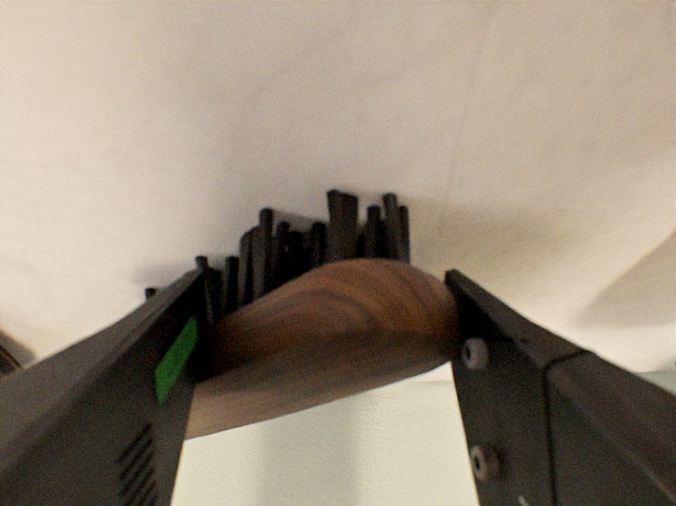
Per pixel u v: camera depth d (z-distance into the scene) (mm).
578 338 202
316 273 73
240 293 93
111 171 79
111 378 57
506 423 67
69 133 71
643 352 236
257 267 92
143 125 70
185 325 82
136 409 64
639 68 67
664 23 60
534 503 59
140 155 76
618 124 78
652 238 118
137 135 72
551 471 55
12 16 53
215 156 78
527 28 60
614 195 98
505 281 137
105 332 64
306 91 66
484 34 60
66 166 77
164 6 54
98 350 58
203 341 91
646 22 60
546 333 65
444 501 230
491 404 73
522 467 62
